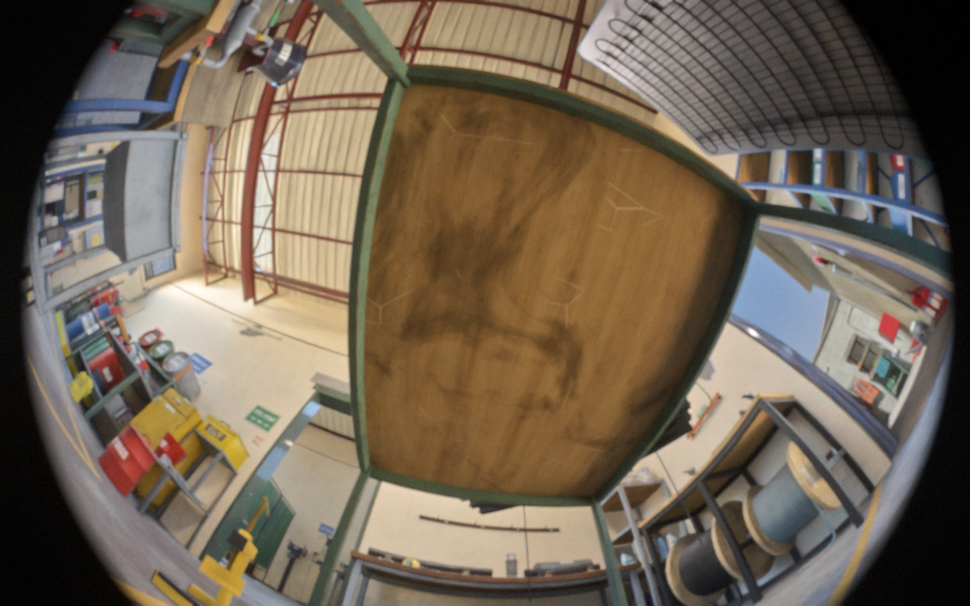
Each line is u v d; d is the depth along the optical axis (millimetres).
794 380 870
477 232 448
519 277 474
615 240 445
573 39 2215
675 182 398
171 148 350
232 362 2315
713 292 471
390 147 396
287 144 3254
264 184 3491
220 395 1823
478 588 1004
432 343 525
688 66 260
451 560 1319
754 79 162
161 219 417
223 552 651
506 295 487
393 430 622
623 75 411
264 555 1854
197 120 450
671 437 672
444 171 412
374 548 1134
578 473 679
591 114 339
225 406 1750
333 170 3486
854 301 1454
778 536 348
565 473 677
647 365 537
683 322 498
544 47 2665
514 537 1595
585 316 498
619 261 458
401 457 664
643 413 591
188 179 2884
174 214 464
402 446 644
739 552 453
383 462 680
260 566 1763
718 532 668
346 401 2569
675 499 1059
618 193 415
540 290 482
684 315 492
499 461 653
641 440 623
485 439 620
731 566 441
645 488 1736
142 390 915
